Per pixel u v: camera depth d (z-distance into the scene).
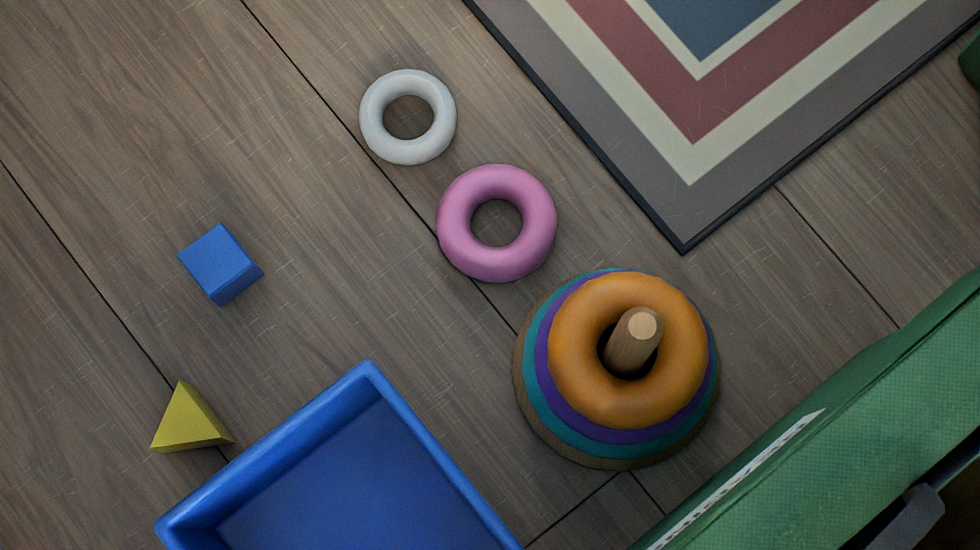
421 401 0.868
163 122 0.906
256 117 0.906
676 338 0.763
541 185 0.870
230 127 0.905
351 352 0.875
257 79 0.911
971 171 0.892
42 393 0.873
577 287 0.805
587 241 0.886
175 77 0.912
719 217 0.883
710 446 0.860
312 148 0.901
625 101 0.898
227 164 0.900
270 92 0.909
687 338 0.762
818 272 0.880
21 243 0.892
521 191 0.864
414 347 0.875
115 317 0.882
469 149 0.899
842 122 0.894
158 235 0.892
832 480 0.574
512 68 0.910
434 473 0.852
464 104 0.905
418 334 0.876
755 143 0.891
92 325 0.881
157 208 0.895
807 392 0.866
